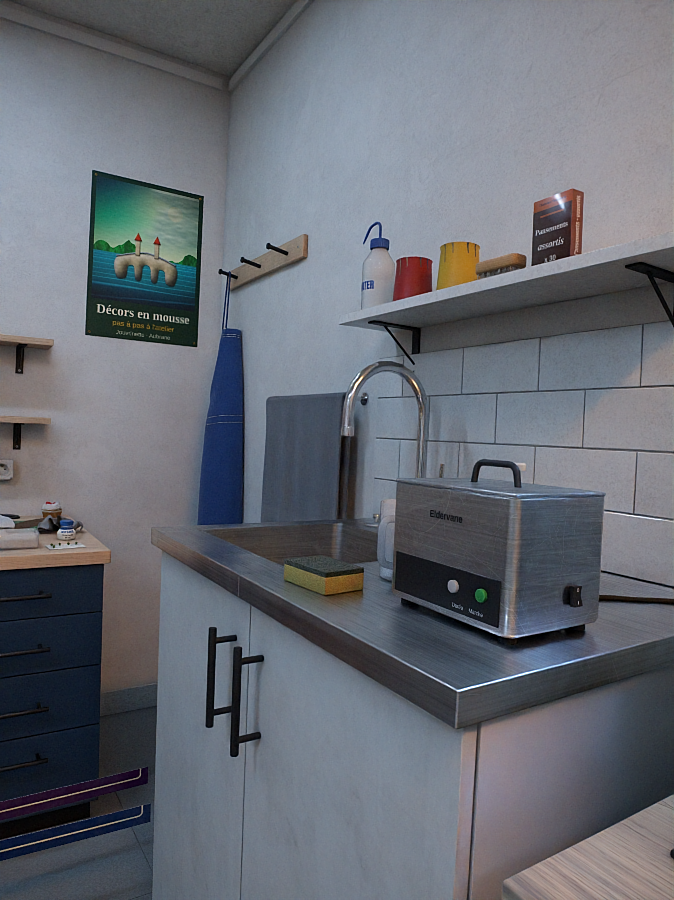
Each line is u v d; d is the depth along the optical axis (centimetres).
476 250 115.6
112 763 197.4
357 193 166.9
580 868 41.2
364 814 65.0
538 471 113.0
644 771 68.1
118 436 229.8
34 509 215.6
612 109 102.2
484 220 126.8
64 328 218.4
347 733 68.1
